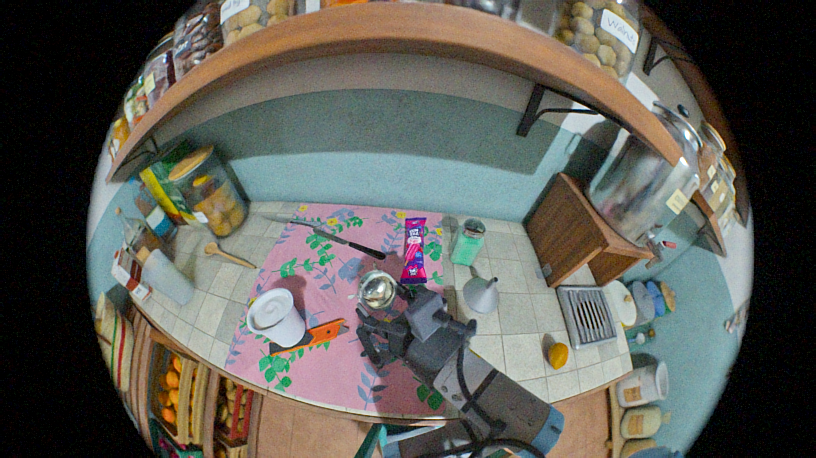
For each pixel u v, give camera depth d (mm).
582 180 402
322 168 449
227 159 385
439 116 344
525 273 459
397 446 162
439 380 174
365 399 266
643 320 587
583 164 382
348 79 280
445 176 466
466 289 405
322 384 269
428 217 543
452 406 272
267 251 417
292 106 308
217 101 241
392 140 392
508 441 109
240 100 264
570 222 373
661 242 202
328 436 723
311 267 407
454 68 264
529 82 262
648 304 593
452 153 413
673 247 194
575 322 376
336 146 400
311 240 453
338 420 792
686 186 123
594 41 79
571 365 317
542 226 482
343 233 477
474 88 291
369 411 255
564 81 87
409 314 159
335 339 322
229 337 276
